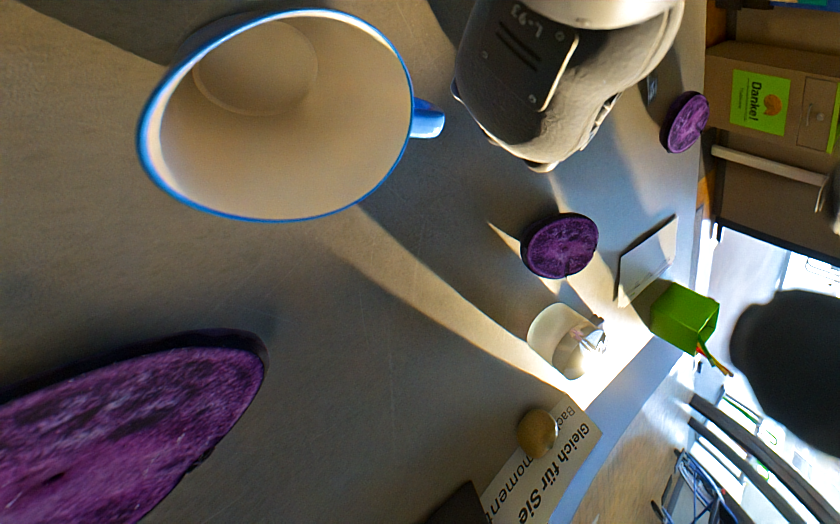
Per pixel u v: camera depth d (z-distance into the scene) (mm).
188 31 169
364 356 261
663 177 587
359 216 250
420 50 275
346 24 153
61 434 155
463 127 314
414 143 281
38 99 149
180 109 137
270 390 220
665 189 599
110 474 163
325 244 232
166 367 168
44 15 146
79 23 151
